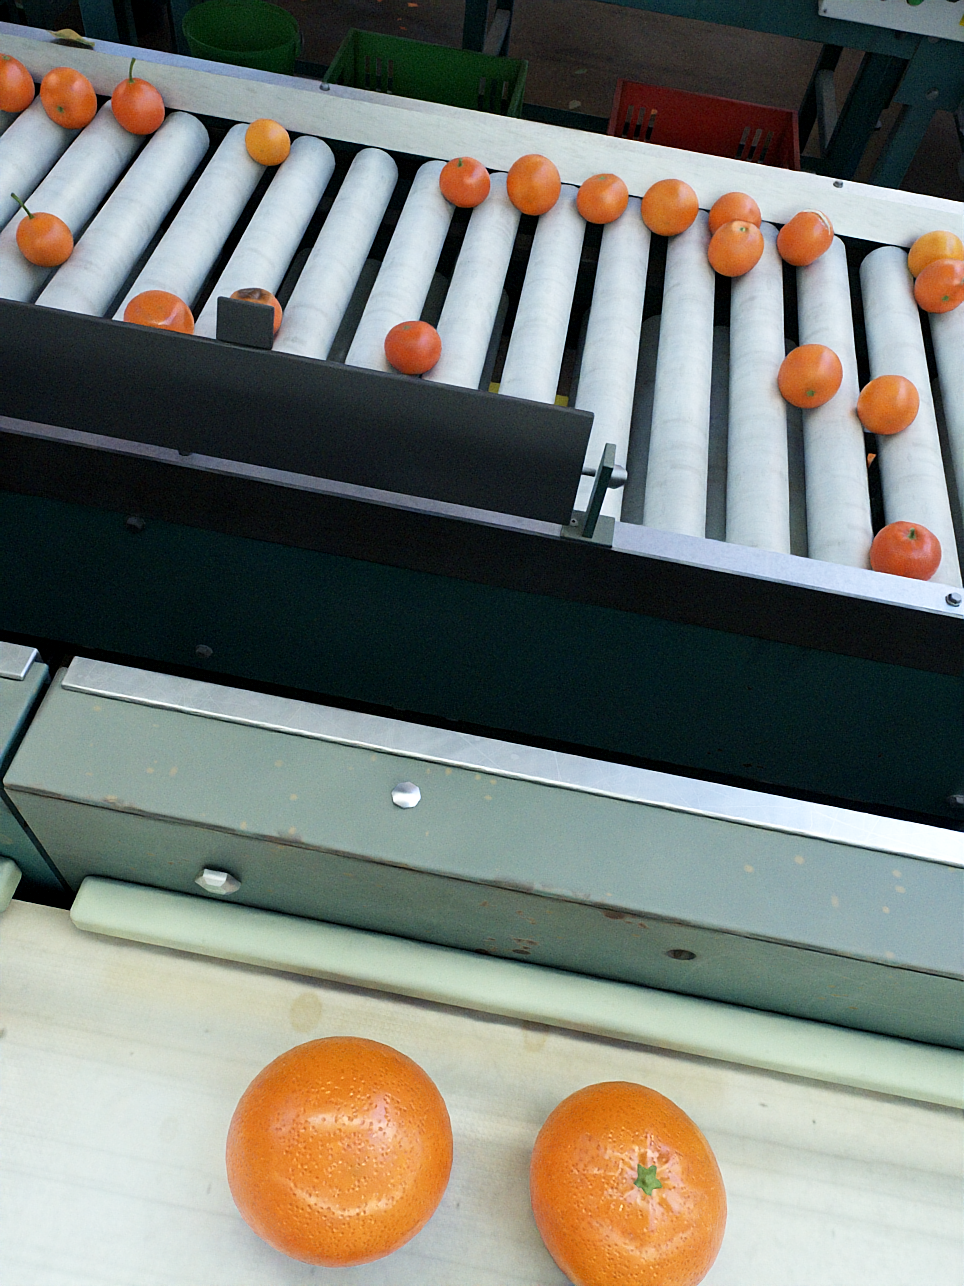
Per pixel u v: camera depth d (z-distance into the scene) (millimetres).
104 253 979
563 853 274
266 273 994
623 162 1111
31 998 311
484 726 1408
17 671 287
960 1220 301
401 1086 263
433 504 744
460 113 1118
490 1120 304
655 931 277
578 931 288
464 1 3538
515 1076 312
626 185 1120
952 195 3097
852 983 284
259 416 697
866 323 1086
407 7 3466
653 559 739
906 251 1171
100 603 921
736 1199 298
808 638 784
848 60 3575
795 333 1286
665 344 1000
